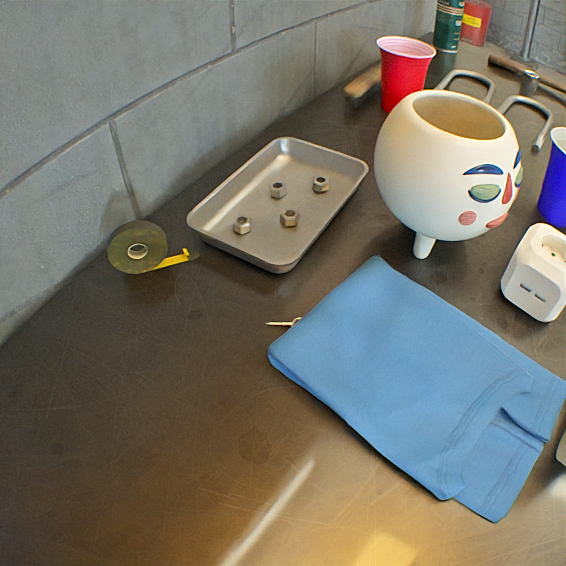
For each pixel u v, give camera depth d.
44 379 0.385
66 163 0.410
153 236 0.439
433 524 0.301
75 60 0.353
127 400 0.375
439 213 0.389
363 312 0.419
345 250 0.487
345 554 0.290
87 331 0.422
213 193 0.506
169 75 0.466
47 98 0.350
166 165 0.541
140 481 0.327
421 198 0.388
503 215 0.399
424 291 0.431
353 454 0.344
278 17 0.562
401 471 0.332
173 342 0.415
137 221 0.430
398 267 0.471
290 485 0.328
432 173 0.369
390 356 0.390
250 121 0.641
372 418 0.347
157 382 0.388
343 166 0.559
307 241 0.454
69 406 0.369
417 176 0.379
